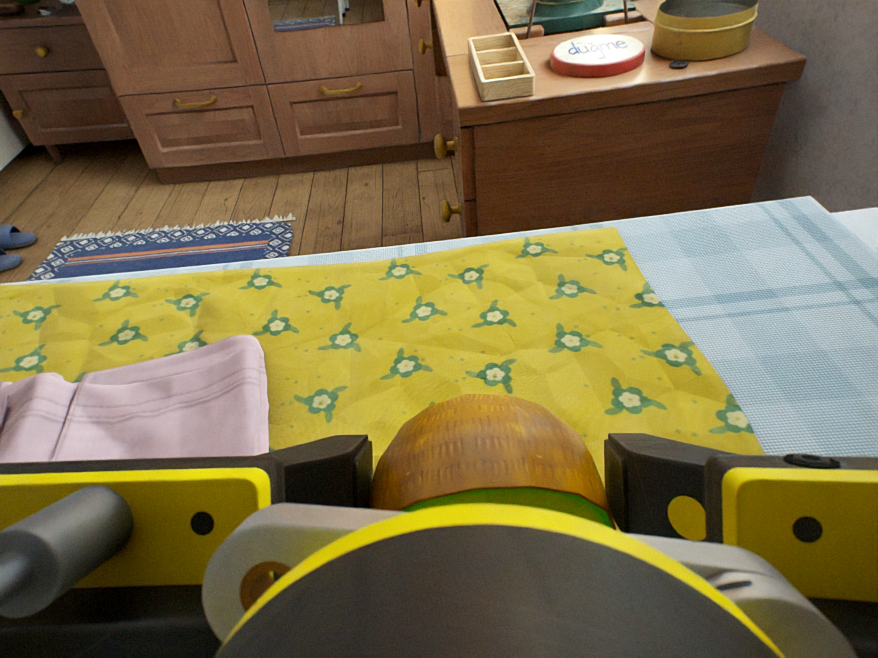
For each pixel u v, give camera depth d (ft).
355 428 0.820
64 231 7.261
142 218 7.368
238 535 0.192
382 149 7.855
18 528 0.217
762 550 0.237
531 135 2.632
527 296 1.002
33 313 1.085
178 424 0.818
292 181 7.805
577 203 2.851
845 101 2.586
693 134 2.679
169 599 0.246
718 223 1.113
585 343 0.905
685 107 2.603
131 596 0.251
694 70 2.553
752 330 0.899
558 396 0.830
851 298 0.931
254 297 1.066
